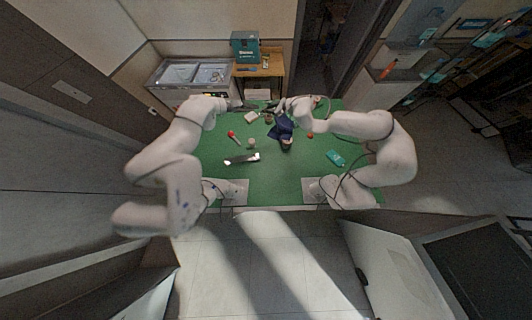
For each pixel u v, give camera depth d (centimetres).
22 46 65.2
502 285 51.0
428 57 157.4
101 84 95.2
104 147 104.1
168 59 146.5
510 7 117.1
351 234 109.0
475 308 47.9
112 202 108.4
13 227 67.0
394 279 73.3
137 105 120.4
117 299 78.9
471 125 206.0
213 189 48.5
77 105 83.2
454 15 121.2
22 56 65.2
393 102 178.3
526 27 186.5
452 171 166.7
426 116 215.4
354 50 159.7
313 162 93.2
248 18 119.1
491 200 149.0
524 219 130.3
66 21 79.5
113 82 102.5
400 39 137.3
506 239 58.6
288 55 150.6
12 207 66.9
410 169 28.9
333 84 217.5
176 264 119.4
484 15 121.8
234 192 67.9
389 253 73.4
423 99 236.2
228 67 140.6
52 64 74.0
